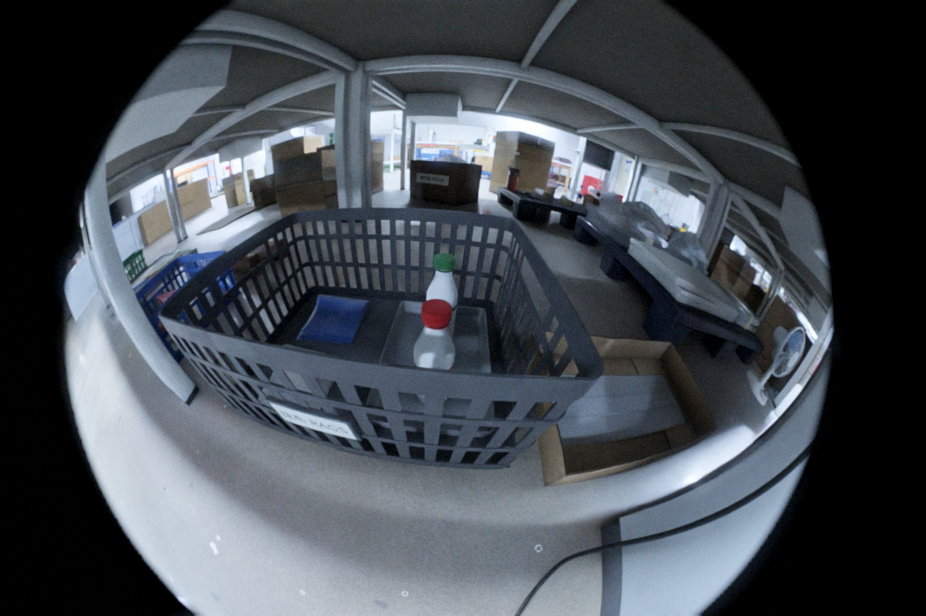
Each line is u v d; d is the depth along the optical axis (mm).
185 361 333
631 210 858
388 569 168
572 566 162
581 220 1130
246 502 182
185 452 186
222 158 1313
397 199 1623
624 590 79
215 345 145
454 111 1250
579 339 181
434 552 194
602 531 192
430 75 817
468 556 191
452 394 149
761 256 1153
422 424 334
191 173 4798
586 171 4394
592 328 566
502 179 2075
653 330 532
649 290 563
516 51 451
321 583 129
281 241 721
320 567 148
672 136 548
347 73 601
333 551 173
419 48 495
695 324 431
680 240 840
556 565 161
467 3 195
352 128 789
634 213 814
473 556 191
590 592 118
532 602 127
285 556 143
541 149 1797
